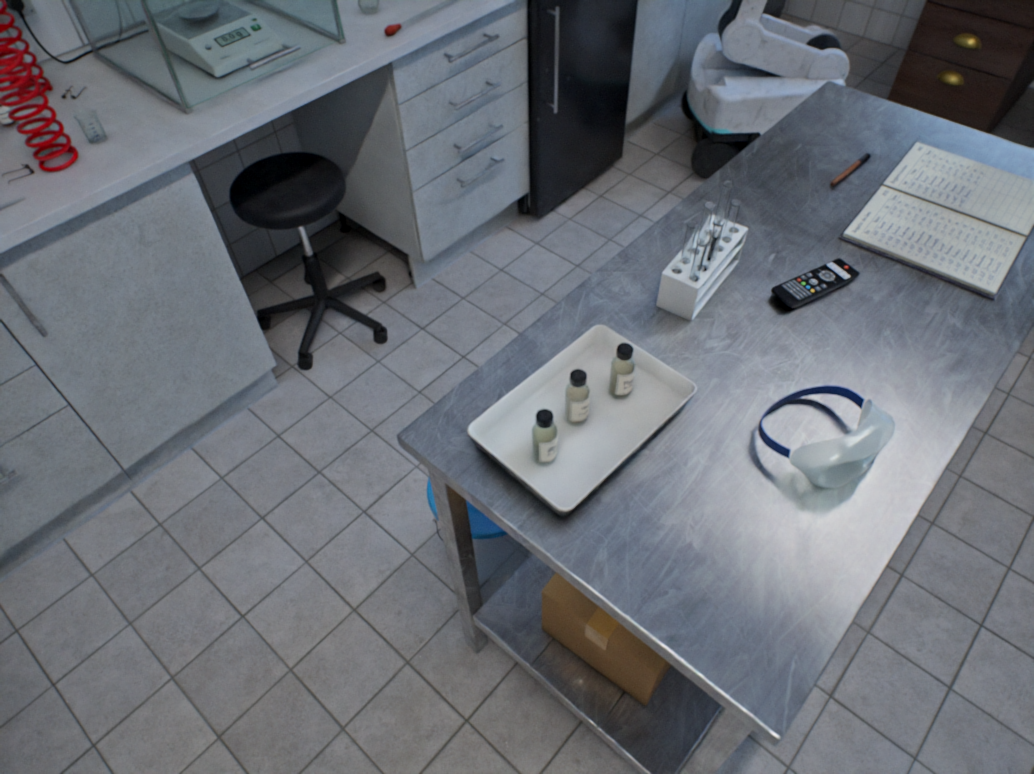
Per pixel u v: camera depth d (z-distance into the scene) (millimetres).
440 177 2263
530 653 1488
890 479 998
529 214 2833
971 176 1429
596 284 1267
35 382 1595
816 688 1662
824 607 883
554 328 1199
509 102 2330
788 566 918
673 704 1418
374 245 2728
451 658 1722
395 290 2563
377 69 1946
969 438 2104
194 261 1745
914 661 1697
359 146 2250
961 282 1245
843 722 1614
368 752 1593
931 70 2928
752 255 1309
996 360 1135
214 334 1904
